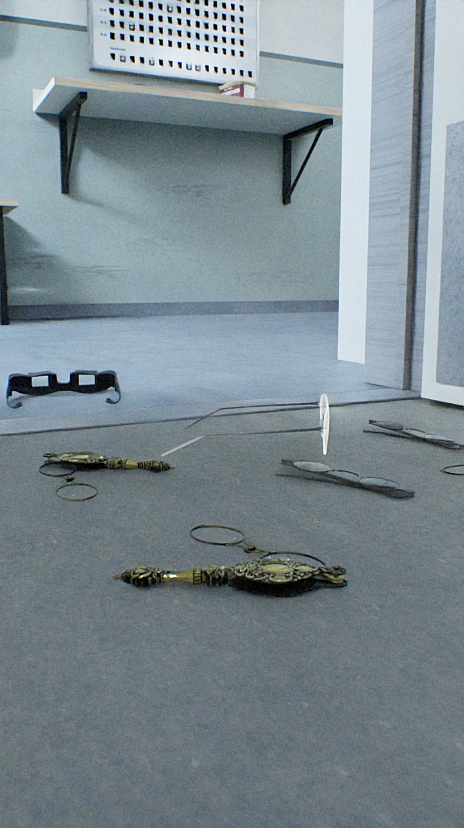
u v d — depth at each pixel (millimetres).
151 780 212
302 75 3415
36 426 729
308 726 239
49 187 3006
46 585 353
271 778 213
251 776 214
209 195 3316
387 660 281
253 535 422
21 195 2964
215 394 960
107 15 2945
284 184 3454
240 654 286
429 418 784
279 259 3526
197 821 196
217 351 1566
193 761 221
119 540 415
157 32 3045
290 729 237
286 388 1012
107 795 206
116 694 258
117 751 226
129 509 472
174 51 3090
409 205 918
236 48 3207
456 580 356
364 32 1228
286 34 3345
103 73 3021
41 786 209
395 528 433
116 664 279
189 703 252
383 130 969
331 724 240
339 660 281
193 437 692
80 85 2559
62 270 3088
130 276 3221
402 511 465
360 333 1316
